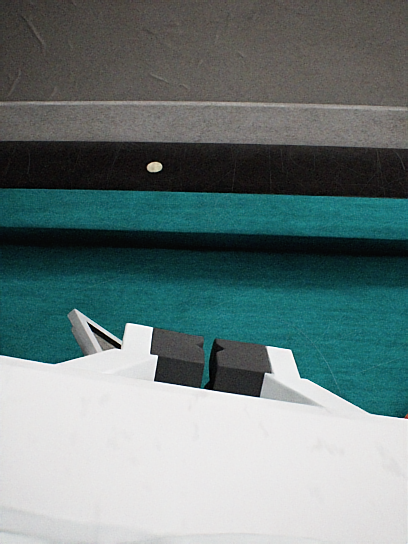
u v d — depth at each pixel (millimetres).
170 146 743
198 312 662
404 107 1862
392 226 655
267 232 662
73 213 687
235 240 684
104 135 2003
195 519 80
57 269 702
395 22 1715
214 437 97
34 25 1814
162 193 697
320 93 1867
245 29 1771
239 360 149
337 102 1880
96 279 692
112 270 698
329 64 1810
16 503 76
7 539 75
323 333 640
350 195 682
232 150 732
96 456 88
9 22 1813
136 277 691
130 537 76
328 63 1808
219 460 92
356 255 692
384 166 704
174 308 666
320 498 88
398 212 665
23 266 707
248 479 89
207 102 1914
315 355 626
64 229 685
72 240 716
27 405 96
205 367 625
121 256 708
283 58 1813
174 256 704
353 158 714
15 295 685
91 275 695
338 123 1904
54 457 86
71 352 642
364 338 634
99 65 1876
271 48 1798
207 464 91
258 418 104
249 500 85
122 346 145
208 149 735
